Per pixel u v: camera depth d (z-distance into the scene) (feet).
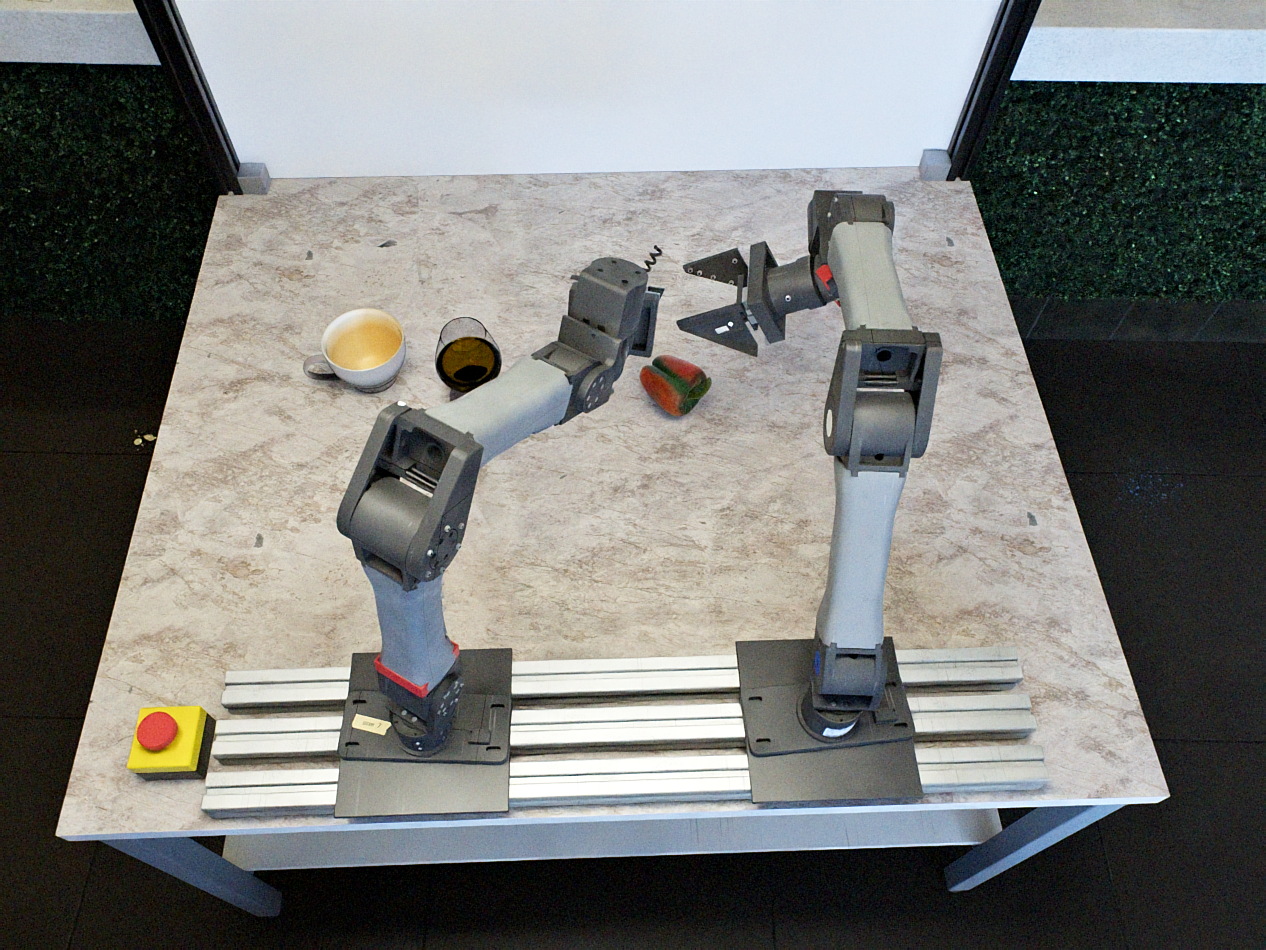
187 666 3.894
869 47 4.814
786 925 5.553
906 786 3.514
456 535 2.663
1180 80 5.547
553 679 3.760
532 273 5.014
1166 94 5.941
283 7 4.532
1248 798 5.943
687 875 5.688
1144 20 5.328
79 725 6.131
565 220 5.216
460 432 2.593
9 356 7.663
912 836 5.084
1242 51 5.389
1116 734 3.774
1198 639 6.482
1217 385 7.589
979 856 5.108
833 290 3.610
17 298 7.693
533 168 5.371
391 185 5.348
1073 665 3.920
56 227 6.957
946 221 5.229
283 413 4.543
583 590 4.079
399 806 3.466
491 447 2.734
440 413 2.641
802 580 4.109
